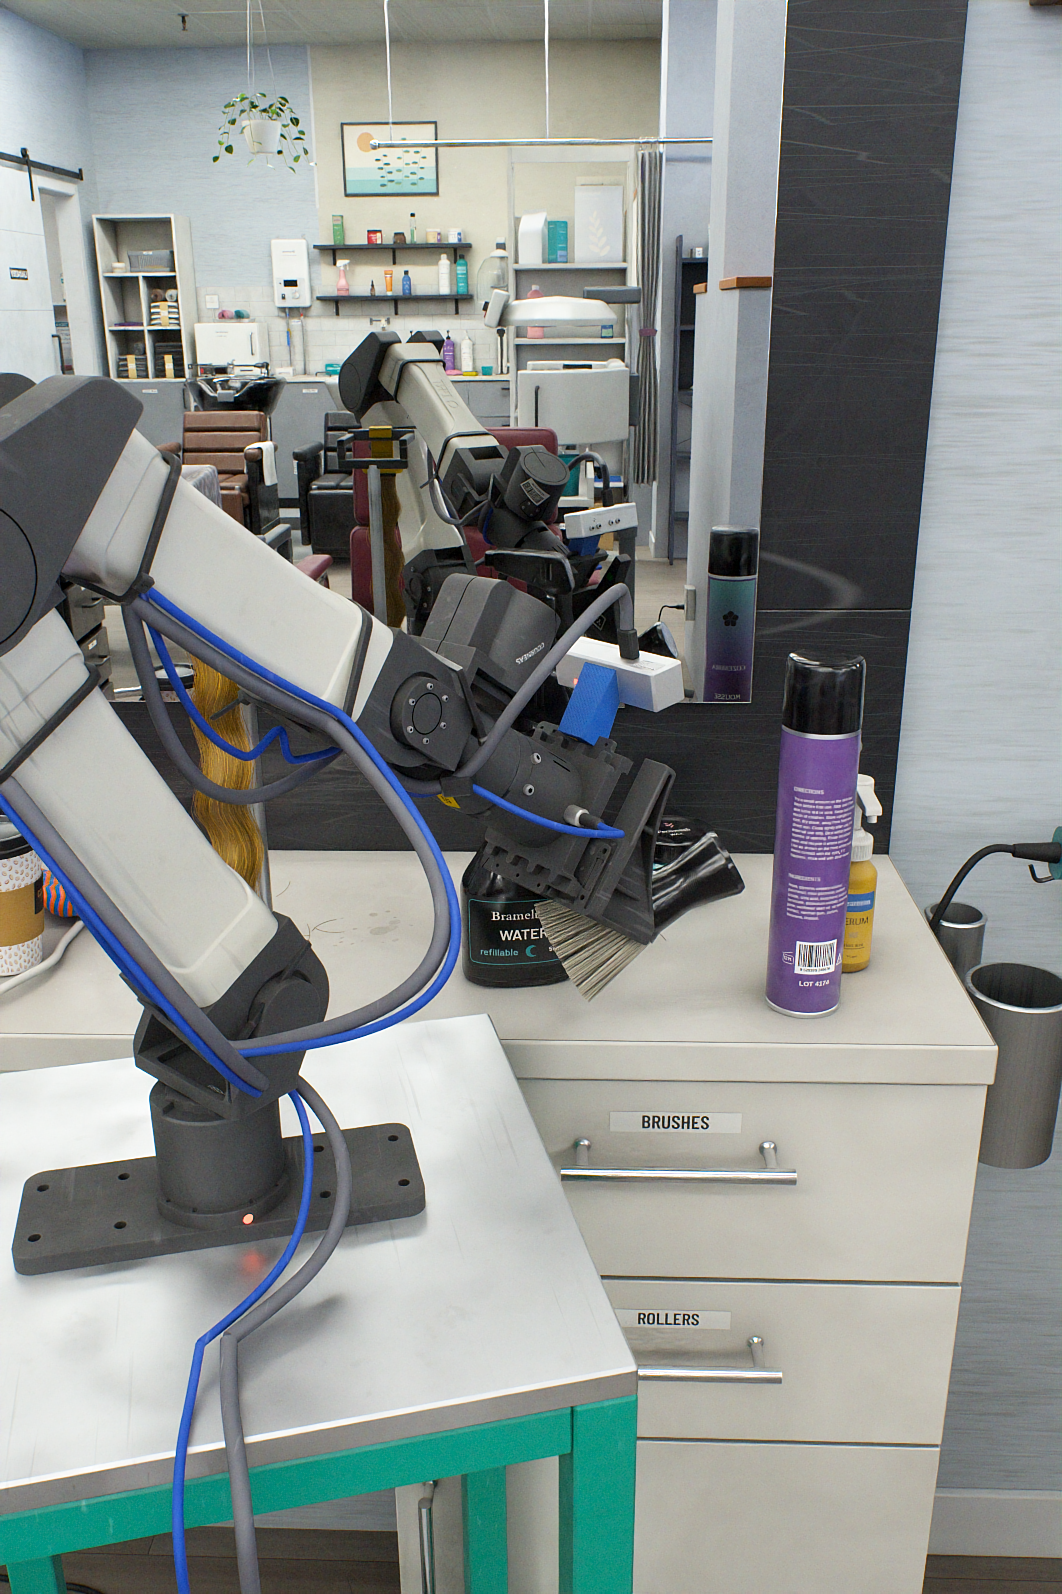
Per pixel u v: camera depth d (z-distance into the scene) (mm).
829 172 994
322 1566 1483
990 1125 986
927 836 1204
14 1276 630
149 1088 782
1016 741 1170
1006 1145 986
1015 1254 1358
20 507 467
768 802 1169
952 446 1086
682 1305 962
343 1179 641
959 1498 1458
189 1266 635
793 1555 1041
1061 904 1222
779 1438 1001
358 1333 592
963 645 1142
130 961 514
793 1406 990
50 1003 938
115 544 517
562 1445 579
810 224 1007
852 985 952
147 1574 1476
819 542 1089
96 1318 603
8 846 936
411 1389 561
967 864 1068
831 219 1005
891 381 1044
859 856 942
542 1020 909
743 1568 1048
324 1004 659
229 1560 1491
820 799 852
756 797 1168
